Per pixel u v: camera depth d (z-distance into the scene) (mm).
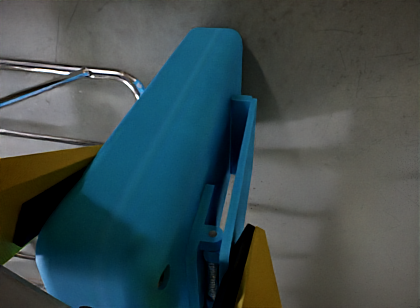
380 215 202
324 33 150
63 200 66
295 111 174
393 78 155
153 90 101
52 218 62
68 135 214
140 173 71
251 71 167
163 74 111
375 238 213
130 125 86
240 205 92
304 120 176
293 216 216
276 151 190
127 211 62
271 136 186
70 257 58
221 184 127
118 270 57
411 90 157
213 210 94
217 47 129
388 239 211
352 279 239
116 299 60
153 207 64
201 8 154
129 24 165
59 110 204
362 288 242
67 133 214
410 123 166
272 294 59
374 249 218
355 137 176
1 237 58
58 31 175
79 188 68
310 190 201
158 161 74
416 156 175
